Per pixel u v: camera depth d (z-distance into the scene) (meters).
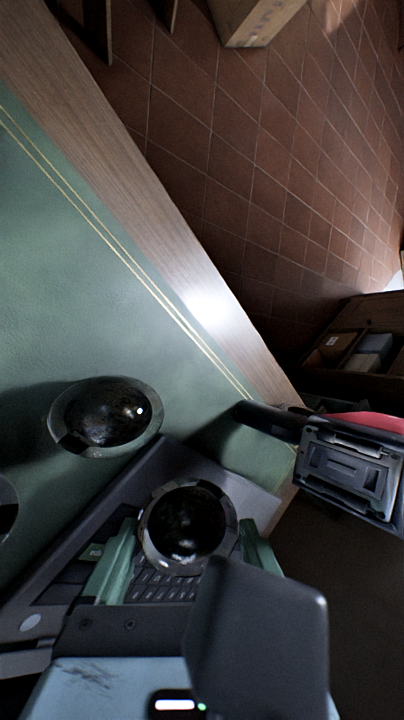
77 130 0.180
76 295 0.196
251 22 1.021
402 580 0.927
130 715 0.073
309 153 1.570
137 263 0.222
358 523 1.125
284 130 1.401
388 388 1.308
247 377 0.340
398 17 2.018
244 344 0.326
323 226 1.797
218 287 0.284
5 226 0.164
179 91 0.998
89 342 0.207
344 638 0.875
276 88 1.316
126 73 0.872
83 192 0.188
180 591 0.293
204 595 0.058
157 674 0.083
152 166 0.976
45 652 0.195
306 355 1.683
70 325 0.196
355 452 0.166
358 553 1.042
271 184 1.401
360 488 0.160
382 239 2.498
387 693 0.754
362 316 1.761
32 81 0.162
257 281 1.451
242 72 1.170
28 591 0.190
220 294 0.288
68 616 0.109
